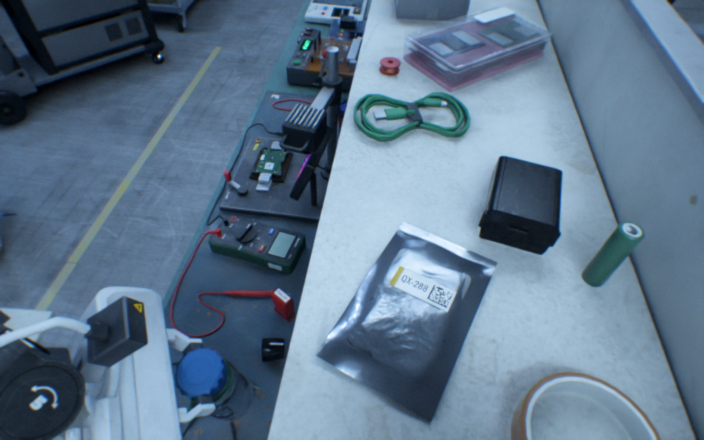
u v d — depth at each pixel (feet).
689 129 1.108
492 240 1.285
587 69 1.737
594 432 0.950
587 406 0.986
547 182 1.277
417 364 1.012
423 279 1.164
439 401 0.979
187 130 7.640
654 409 0.988
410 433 0.933
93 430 1.225
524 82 1.883
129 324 1.157
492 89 1.836
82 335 1.448
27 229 6.069
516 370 1.034
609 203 1.417
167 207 6.439
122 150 7.228
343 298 1.143
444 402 0.978
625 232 1.050
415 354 1.028
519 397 0.993
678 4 12.196
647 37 1.327
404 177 1.457
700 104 1.066
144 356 1.441
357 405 0.966
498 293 1.173
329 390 0.985
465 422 0.952
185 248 5.962
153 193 6.614
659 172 1.207
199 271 2.765
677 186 1.127
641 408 0.988
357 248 1.253
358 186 1.420
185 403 2.236
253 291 2.642
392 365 1.008
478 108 1.740
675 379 1.053
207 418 2.193
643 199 1.266
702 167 1.047
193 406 1.520
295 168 3.354
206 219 3.059
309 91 4.161
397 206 1.368
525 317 1.128
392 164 1.498
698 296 1.011
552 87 1.866
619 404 0.944
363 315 1.089
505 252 1.266
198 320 2.542
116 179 6.779
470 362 1.042
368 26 2.171
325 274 1.190
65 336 5.066
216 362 1.581
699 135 1.070
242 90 8.521
